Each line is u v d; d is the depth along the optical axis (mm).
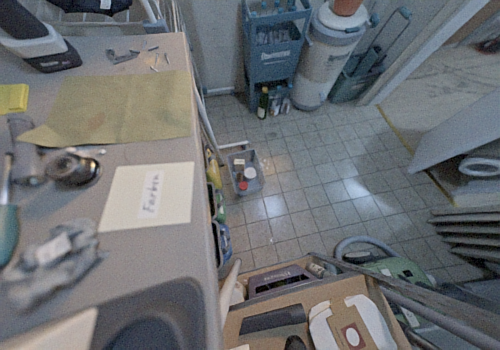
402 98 1536
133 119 348
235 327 475
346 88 1350
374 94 1399
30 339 165
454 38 1691
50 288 210
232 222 1082
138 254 247
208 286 232
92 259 229
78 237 236
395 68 1189
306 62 1128
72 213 271
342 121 1433
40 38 362
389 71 1199
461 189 1170
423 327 853
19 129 308
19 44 352
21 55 362
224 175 1219
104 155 314
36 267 233
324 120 1437
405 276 793
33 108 355
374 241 1012
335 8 924
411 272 801
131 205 276
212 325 216
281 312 467
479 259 989
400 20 1176
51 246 230
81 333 186
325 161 1274
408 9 1039
